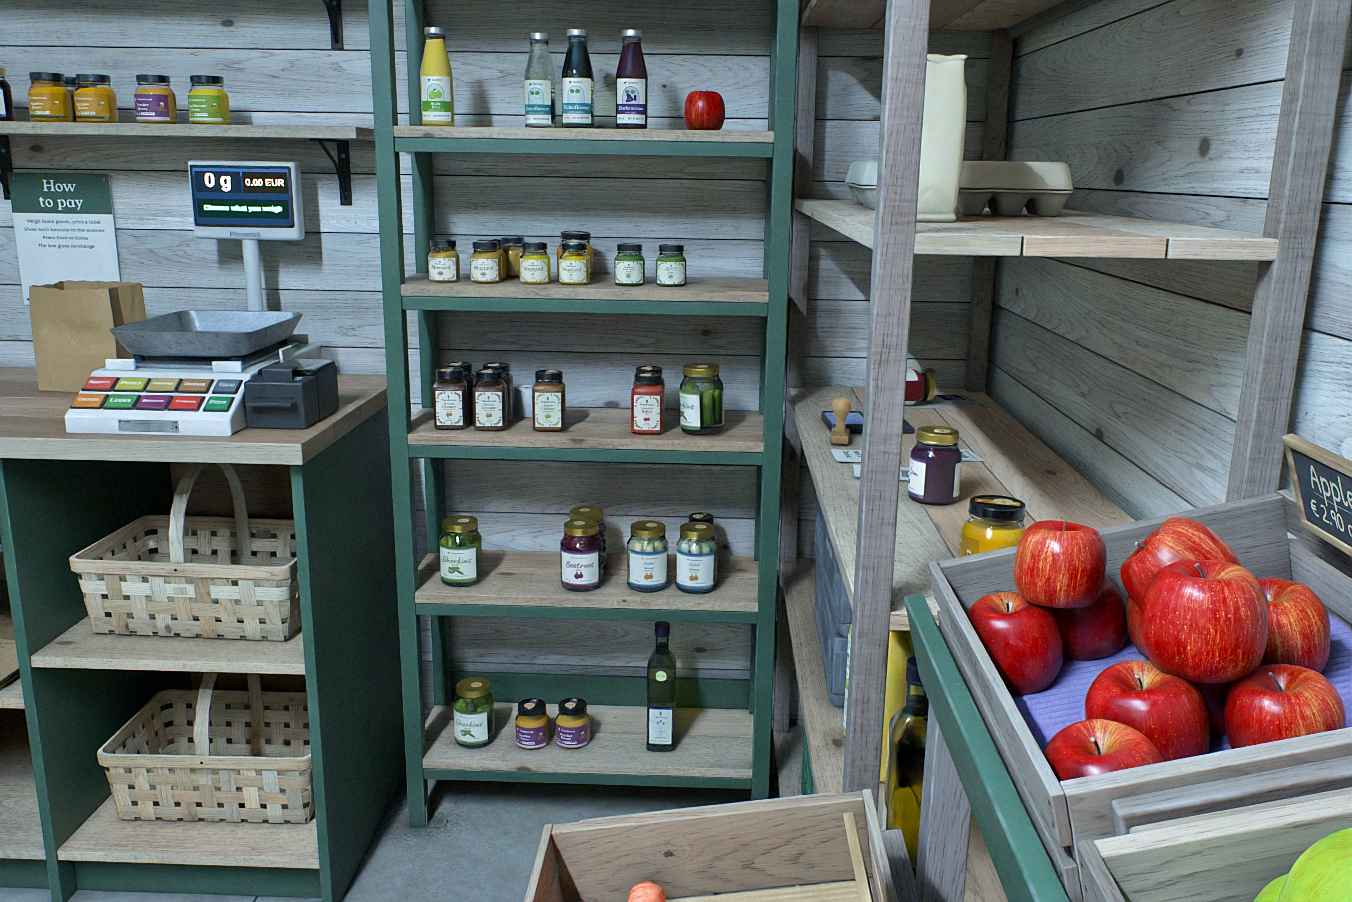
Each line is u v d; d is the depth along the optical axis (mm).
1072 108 1821
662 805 2419
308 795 2111
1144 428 1487
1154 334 1461
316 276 2342
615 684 2515
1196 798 586
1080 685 862
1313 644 772
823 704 1770
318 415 1945
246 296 2358
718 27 2197
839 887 1012
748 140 1970
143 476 2317
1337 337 1039
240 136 2084
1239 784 588
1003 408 2211
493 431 2155
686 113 1992
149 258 2345
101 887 2106
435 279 2091
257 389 1870
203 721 2071
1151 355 1469
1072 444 1783
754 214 2283
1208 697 743
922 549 1338
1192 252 1047
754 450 2107
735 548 2459
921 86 1018
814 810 1006
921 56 1012
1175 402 1389
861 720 1174
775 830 1012
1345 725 685
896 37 1009
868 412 1095
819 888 1014
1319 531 831
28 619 1936
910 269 1059
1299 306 1055
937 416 2064
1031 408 2016
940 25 2102
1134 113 1549
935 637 943
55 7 2228
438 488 2394
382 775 2338
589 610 2197
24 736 2435
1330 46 999
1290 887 452
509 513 2457
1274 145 1157
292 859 2025
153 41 2238
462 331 2361
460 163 2277
